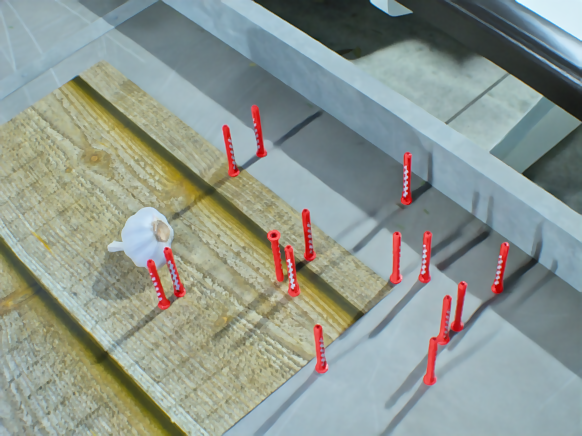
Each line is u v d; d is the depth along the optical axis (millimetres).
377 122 995
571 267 874
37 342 902
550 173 1896
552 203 870
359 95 990
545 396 822
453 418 818
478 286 902
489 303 889
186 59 1143
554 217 860
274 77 1109
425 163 970
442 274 915
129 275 944
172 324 903
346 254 938
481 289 900
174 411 844
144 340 894
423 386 841
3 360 892
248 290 921
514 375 838
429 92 2069
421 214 963
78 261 961
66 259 963
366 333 881
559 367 838
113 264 954
